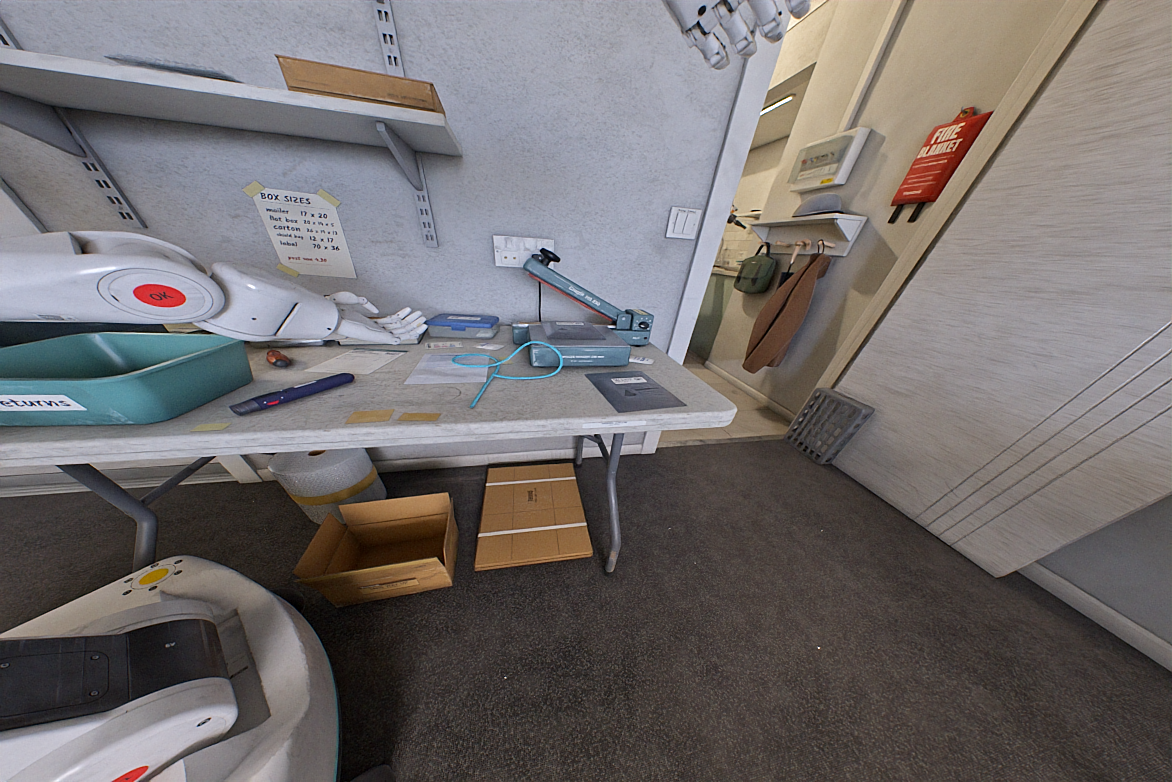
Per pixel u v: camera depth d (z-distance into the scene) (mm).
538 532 971
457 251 810
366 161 673
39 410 338
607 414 471
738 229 3106
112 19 511
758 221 1762
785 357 1849
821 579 931
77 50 523
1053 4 884
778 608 844
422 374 560
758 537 1056
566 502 1093
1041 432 865
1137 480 733
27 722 276
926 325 1096
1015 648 792
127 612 400
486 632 747
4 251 252
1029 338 876
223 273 341
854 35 1388
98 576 805
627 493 1206
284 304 385
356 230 744
